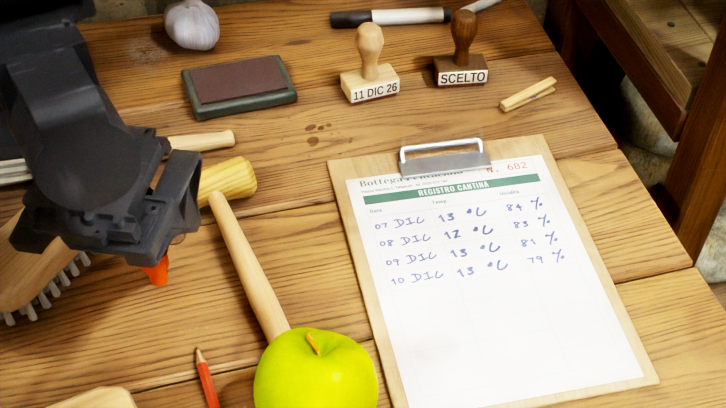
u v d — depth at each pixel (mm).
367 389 617
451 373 713
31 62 452
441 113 902
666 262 808
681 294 787
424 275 770
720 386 733
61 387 686
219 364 709
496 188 838
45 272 701
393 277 766
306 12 983
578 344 739
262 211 811
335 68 931
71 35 465
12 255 697
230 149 850
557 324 750
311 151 857
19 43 458
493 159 861
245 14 972
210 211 803
